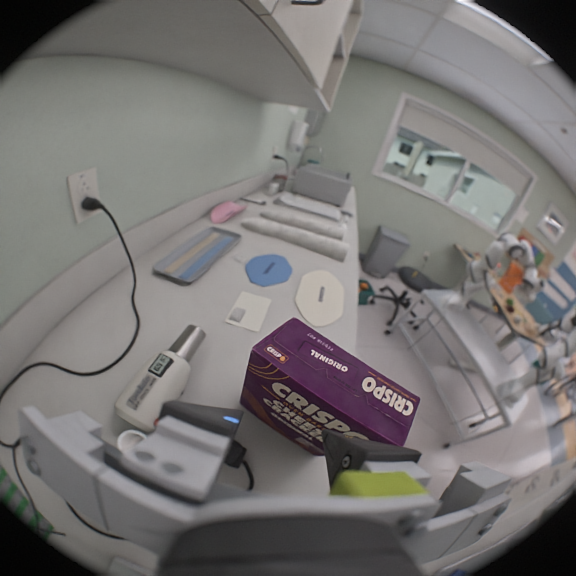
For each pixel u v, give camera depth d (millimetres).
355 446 67
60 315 313
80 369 267
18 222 173
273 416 240
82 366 273
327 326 495
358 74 1242
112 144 292
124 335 353
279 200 1071
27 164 141
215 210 802
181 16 67
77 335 313
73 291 340
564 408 1068
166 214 575
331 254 741
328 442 93
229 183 903
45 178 191
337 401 153
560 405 1130
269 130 984
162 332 385
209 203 788
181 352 307
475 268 1084
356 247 867
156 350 352
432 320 2039
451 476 754
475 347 1015
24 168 139
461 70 605
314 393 156
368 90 1345
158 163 456
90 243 367
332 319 512
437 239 2174
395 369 1463
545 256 1604
